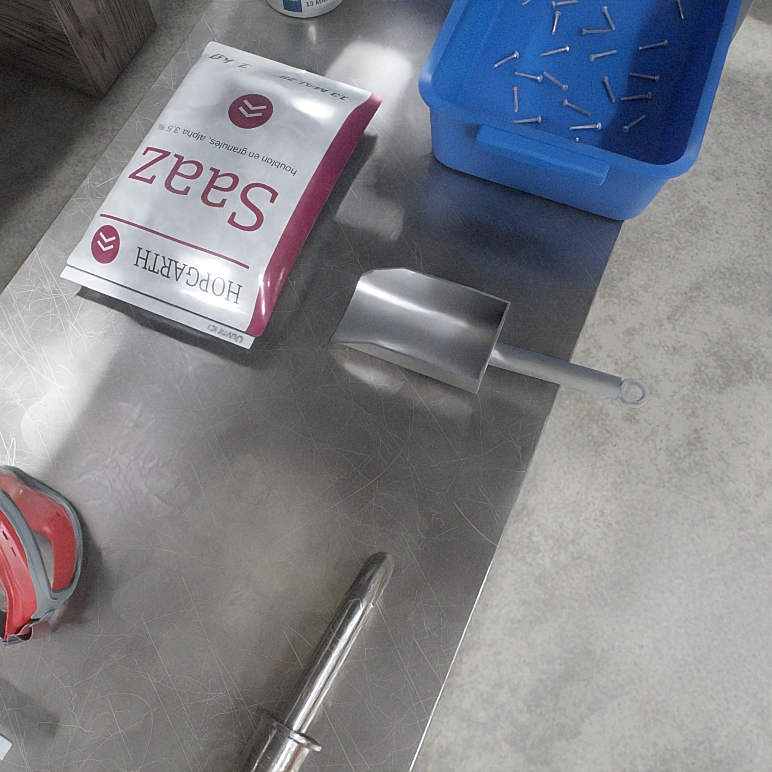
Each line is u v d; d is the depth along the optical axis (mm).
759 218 892
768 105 955
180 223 593
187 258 590
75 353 608
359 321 616
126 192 604
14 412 589
